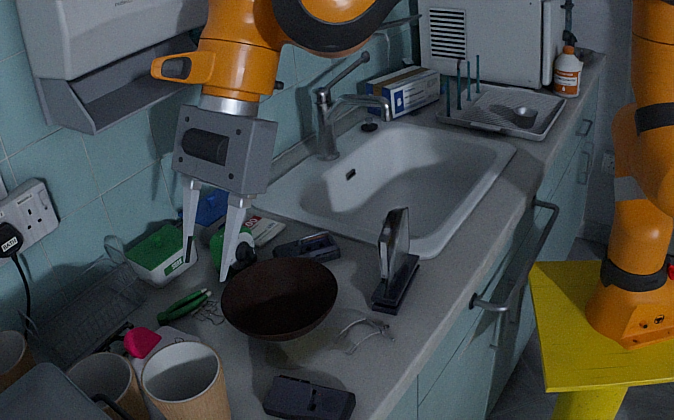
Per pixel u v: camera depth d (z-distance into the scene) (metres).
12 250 0.692
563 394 1.009
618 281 0.801
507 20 1.443
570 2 1.572
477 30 1.515
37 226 0.746
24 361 0.611
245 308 0.817
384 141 1.343
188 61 0.495
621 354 0.808
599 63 1.754
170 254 0.889
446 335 0.872
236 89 0.503
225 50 0.493
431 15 1.577
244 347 0.762
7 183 0.723
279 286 0.857
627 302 0.800
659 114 0.626
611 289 0.825
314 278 0.842
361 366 0.713
